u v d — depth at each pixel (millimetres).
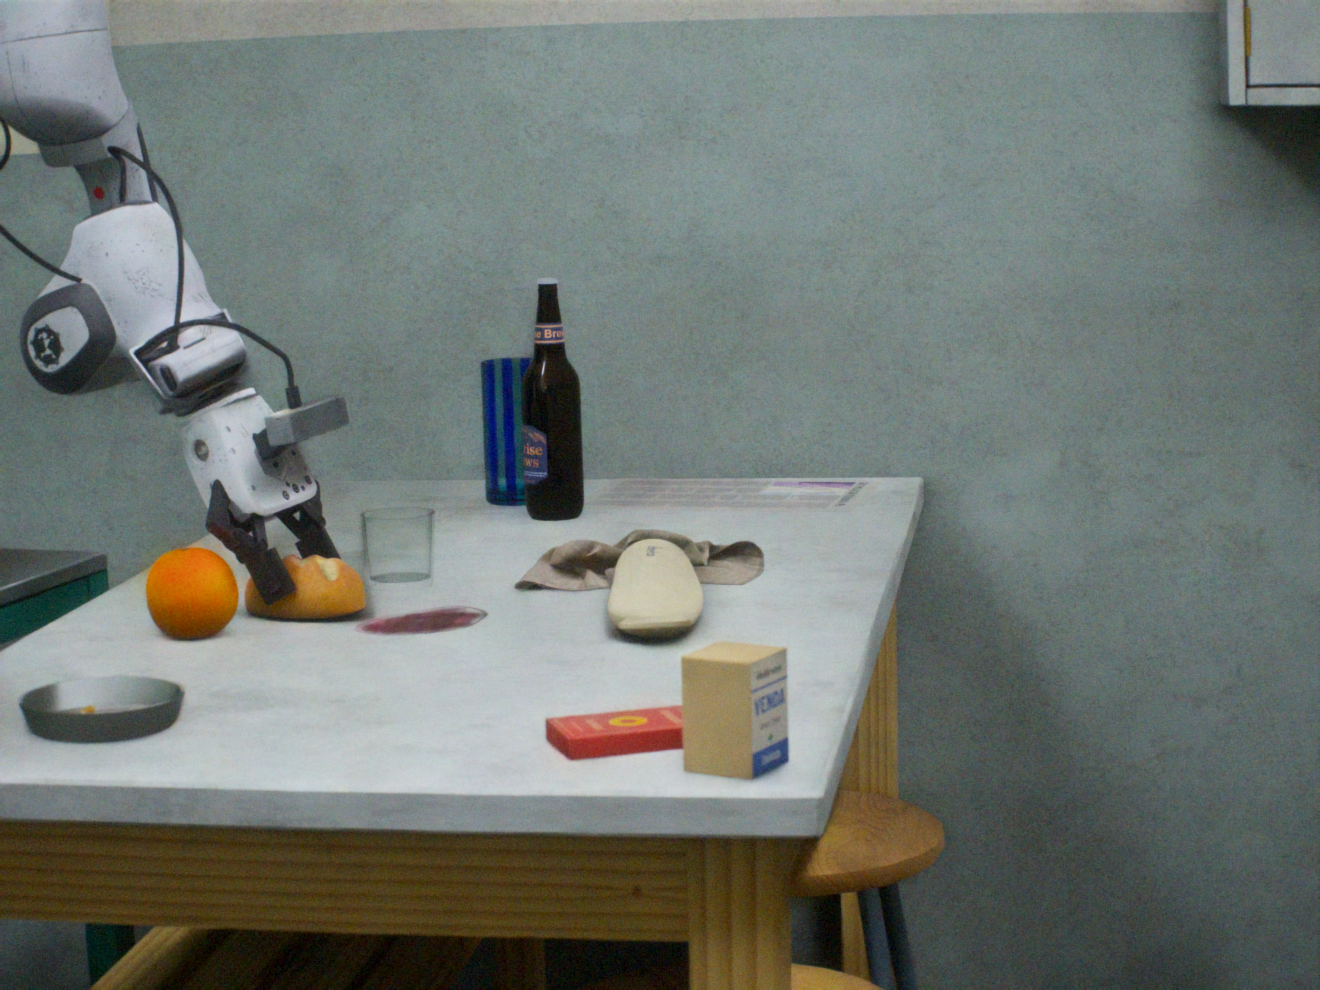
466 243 2946
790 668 1971
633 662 2007
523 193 2928
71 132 2214
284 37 2939
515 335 2954
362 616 2211
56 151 2243
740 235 2900
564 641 2090
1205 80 2800
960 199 2859
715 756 1667
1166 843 2935
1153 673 2908
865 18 2843
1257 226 2816
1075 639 2915
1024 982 2984
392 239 2957
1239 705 2899
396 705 1887
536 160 2920
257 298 2991
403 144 2939
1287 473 2852
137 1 2958
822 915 3006
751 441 2934
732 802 1632
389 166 2945
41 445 3056
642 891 1689
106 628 2187
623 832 1645
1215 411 2854
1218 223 2822
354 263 2968
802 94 2866
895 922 2689
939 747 2956
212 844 1727
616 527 2620
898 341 2893
